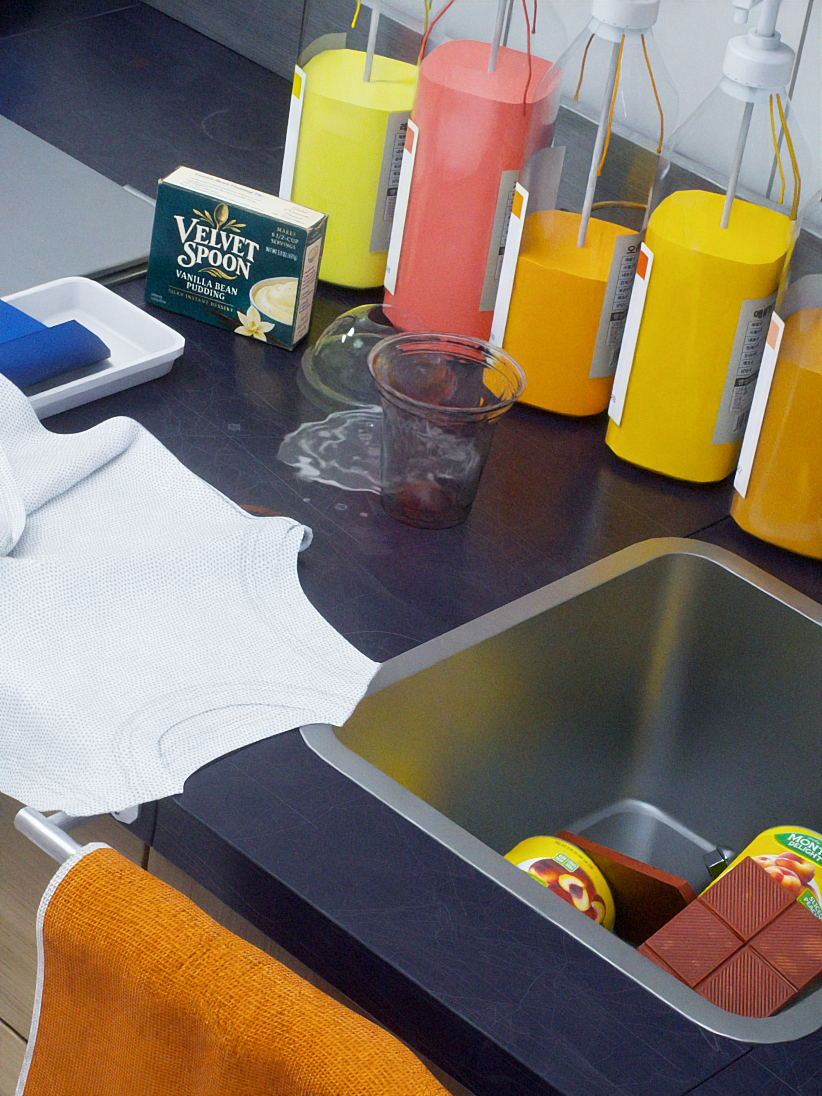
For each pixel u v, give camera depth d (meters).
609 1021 1.456
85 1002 1.530
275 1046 1.434
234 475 1.835
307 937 1.512
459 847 1.552
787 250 1.824
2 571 1.668
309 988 1.450
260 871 1.523
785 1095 1.429
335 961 1.502
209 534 1.735
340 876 1.522
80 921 1.502
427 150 1.938
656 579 1.829
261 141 2.240
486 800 1.798
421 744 1.718
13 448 1.814
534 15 1.957
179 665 1.655
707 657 1.849
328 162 2.005
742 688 1.836
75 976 1.525
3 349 1.822
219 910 1.605
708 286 1.820
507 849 1.842
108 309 1.962
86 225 2.058
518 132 1.914
